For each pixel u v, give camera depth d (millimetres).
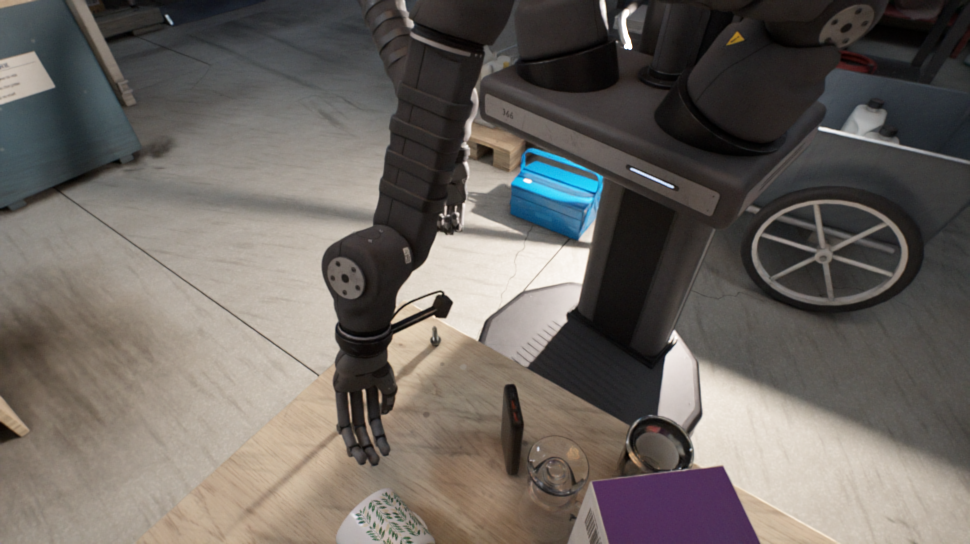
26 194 2158
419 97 482
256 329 1689
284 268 1911
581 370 1273
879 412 1480
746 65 569
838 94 1830
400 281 530
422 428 758
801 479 1330
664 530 403
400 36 803
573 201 1961
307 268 1912
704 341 1670
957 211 1425
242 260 1942
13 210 2159
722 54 595
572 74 742
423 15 438
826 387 1543
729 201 599
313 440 743
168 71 3283
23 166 2110
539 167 2138
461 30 436
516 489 692
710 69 604
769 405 1494
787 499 1291
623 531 402
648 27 863
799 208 1660
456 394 803
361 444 631
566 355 1309
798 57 536
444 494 686
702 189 614
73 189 2282
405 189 528
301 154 2529
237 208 2189
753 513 672
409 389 809
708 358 1619
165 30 3866
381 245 505
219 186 2312
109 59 2734
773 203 1602
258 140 2629
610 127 678
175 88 3091
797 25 519
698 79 620
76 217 2130
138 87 3097
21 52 1962
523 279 1880
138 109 2877
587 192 1995
